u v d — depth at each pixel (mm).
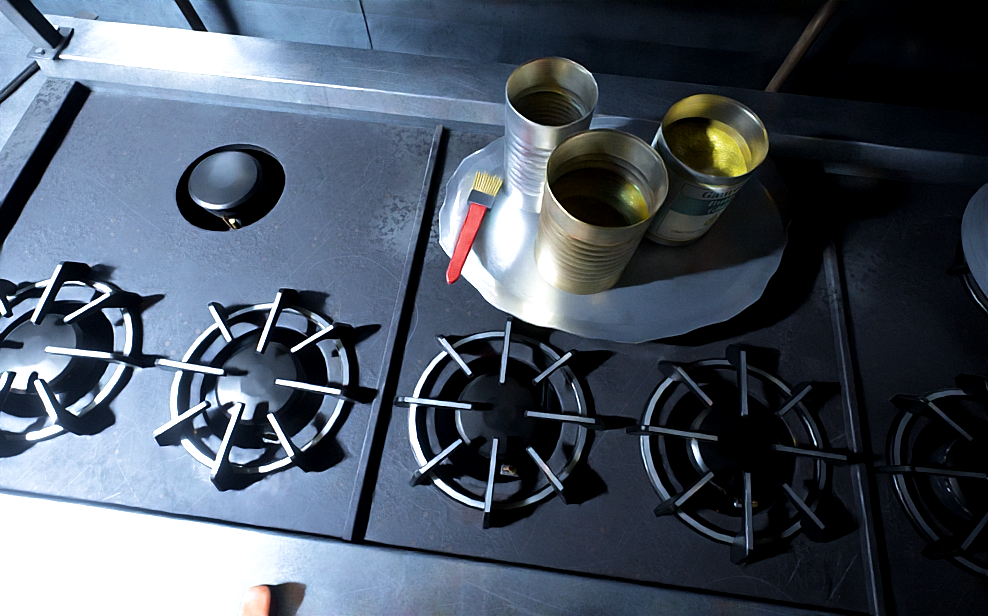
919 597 545
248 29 930
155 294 672
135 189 735
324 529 565
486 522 540
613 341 653
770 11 770
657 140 554
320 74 752
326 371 781
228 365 616
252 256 695
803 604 542
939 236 719
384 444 601
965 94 860
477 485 584
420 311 667
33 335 626
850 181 754
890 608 541
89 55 761
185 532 544
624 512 575
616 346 651
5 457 591
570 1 798
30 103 770
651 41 845
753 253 651
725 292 631
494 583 529
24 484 579
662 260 648
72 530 544
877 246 712
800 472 594
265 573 530
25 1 710
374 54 768
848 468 596
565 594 525
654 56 871
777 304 676
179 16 923
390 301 672
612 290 631
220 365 782
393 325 646
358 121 788
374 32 900
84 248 697
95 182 739
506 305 609
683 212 584
